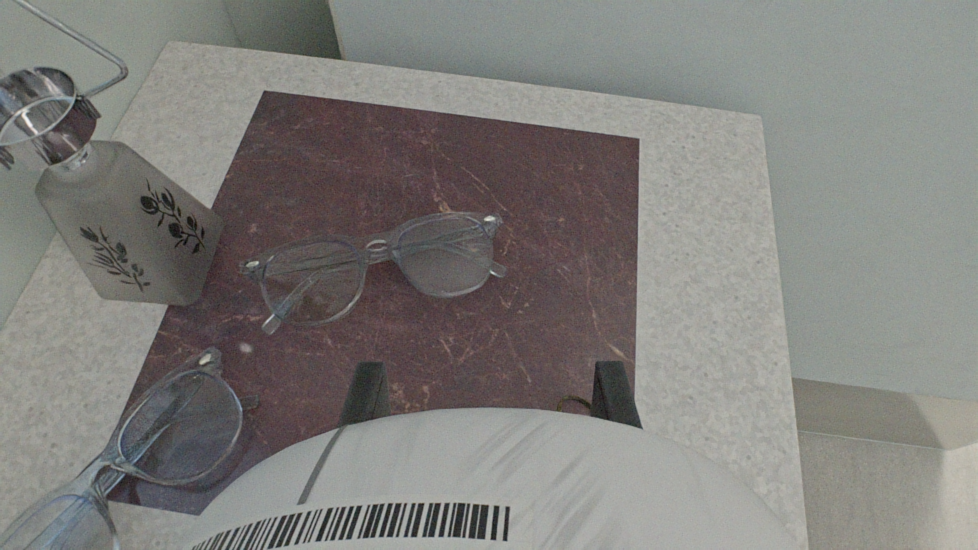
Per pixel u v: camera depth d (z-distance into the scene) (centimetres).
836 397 91.6
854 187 49.5
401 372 30.3
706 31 38.5
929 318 66.8
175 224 29.6
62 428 28.2
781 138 45.8
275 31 50.4
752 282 33.9
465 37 41.5
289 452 6.4
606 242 34.6
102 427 28.4
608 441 6.0
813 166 48.0
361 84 40.0
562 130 38.7
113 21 35.9
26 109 24.4
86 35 33.9
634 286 33.3
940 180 47.3
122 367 29.9
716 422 29.8
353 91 39.7
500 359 30.9
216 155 36.6
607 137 38.5
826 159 47.1
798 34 37.7
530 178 36.7
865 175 48.1
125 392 29.2
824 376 85.3
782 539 5.8
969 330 68.0
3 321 30.8
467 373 30.4
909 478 107.1
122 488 27.0
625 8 37.8
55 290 31.7
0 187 29.6
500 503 5.0
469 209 35.3
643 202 36.3
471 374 30.4
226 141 37.2
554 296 32.8
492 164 37.1
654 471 5.7
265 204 34.9
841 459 108.3
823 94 41.5
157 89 39.1
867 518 103.4
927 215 51.3
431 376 30.3
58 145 22.5
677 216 35.9
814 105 42.5
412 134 38.0
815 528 102.3
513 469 5.4
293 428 28.7
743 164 38.1
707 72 41.3
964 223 51.5
